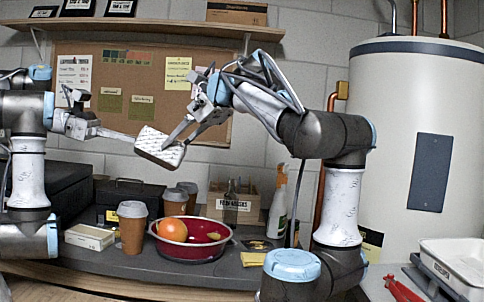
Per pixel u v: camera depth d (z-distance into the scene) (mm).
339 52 1311
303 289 500
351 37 1305
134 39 1294
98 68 1293
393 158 887
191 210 1111
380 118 917
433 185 828
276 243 1009
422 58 826
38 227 591
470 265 657
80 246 836
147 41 1296
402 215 872
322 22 1298
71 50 1283
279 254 548
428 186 833
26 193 591
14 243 563
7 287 623
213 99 673
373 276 722
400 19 1298
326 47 1308
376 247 916
